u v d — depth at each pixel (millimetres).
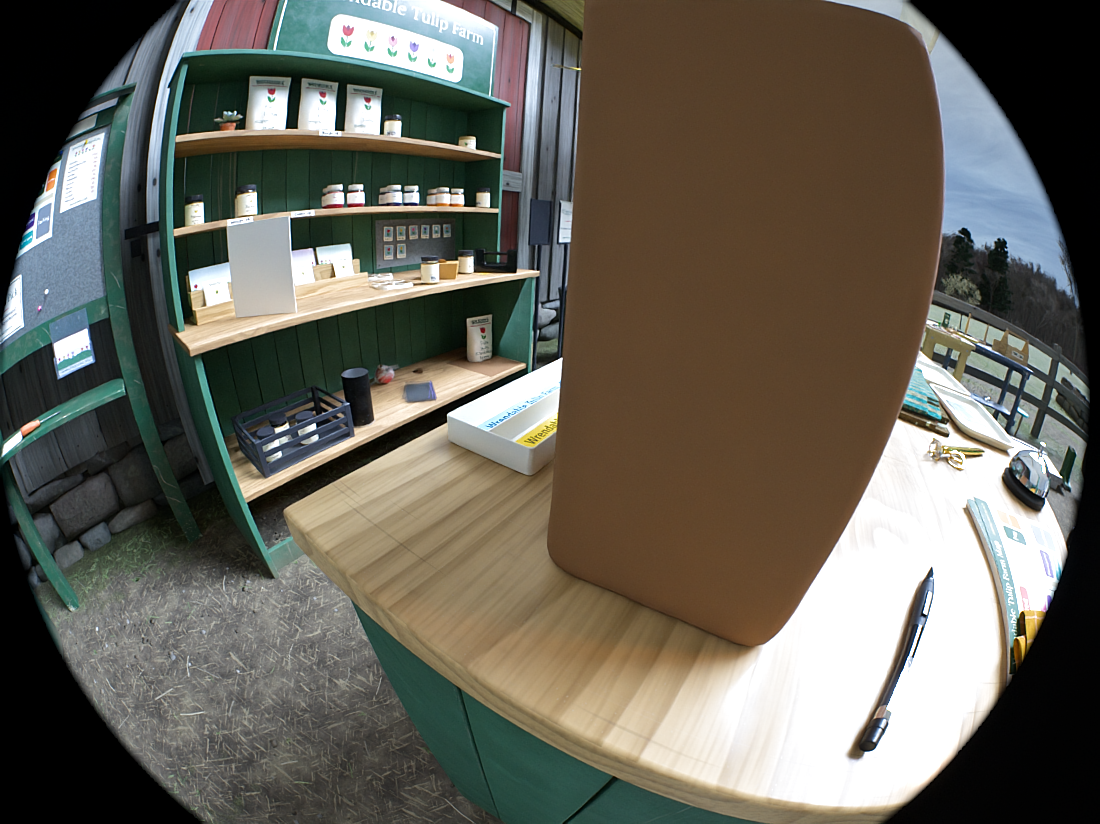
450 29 1618
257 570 1103
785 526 116
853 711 100
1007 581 120
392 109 1395
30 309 427
